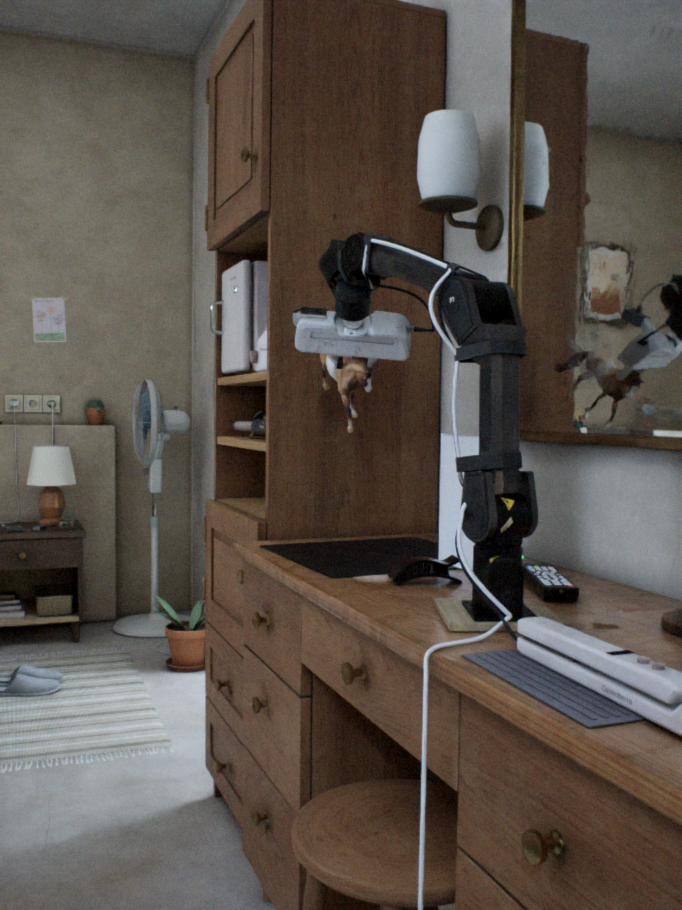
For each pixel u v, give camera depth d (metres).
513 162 1.568
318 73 1.751
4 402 3.980
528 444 1.590
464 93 1.790
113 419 4.174
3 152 3.912
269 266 1.741
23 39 3.912
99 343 4.127
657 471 1.276
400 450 1.871
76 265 4.065
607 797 0.693
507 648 0.966
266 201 1.727
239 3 3.460
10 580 3.914
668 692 0.701
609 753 0.666
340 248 1.383
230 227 1.944
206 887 1.808
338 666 1.250
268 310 1.749
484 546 1.082
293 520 1.788
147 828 2.064
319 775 1.432
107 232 4.110
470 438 1.423
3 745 2.544
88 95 4.037
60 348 4.061
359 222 1.804
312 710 1.421
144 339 4.207
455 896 0.930
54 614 3.691
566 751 0.714
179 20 3.802
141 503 4.248
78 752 2.507
